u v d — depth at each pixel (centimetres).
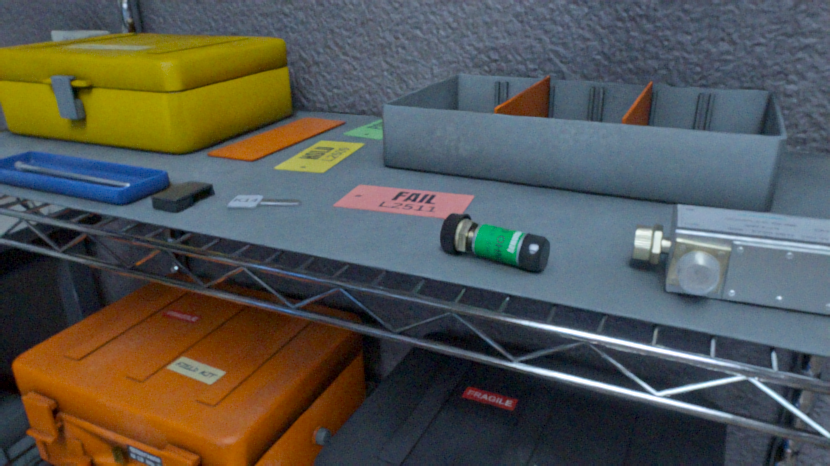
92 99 59.9
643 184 44.3
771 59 55.7
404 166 52.6
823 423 65.8
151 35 75.1
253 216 43.7
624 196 45.3
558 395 63.7
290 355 71.7
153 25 84.9
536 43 63.9
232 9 78.4
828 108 55.2
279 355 71.7
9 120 66.2
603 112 59.9
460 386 65.7
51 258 101.2
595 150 44.9
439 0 66.6
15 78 63.3
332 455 56.8
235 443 59.3
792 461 65.9
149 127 58.2
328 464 55.8
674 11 57.5
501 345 79.8
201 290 40.4
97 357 72.1
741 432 70.1
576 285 33.4
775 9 54.2
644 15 58.7
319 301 90.8
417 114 50.2
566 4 61.3
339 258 37.2
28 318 128.1
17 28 96.8
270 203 45.5
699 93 55.6
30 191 49.8
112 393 65.9
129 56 56.8
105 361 71.4
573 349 75.5
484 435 58.8
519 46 64.8
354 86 75.0
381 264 36.2
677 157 42.6
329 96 77.0
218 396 64.6
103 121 60.4
